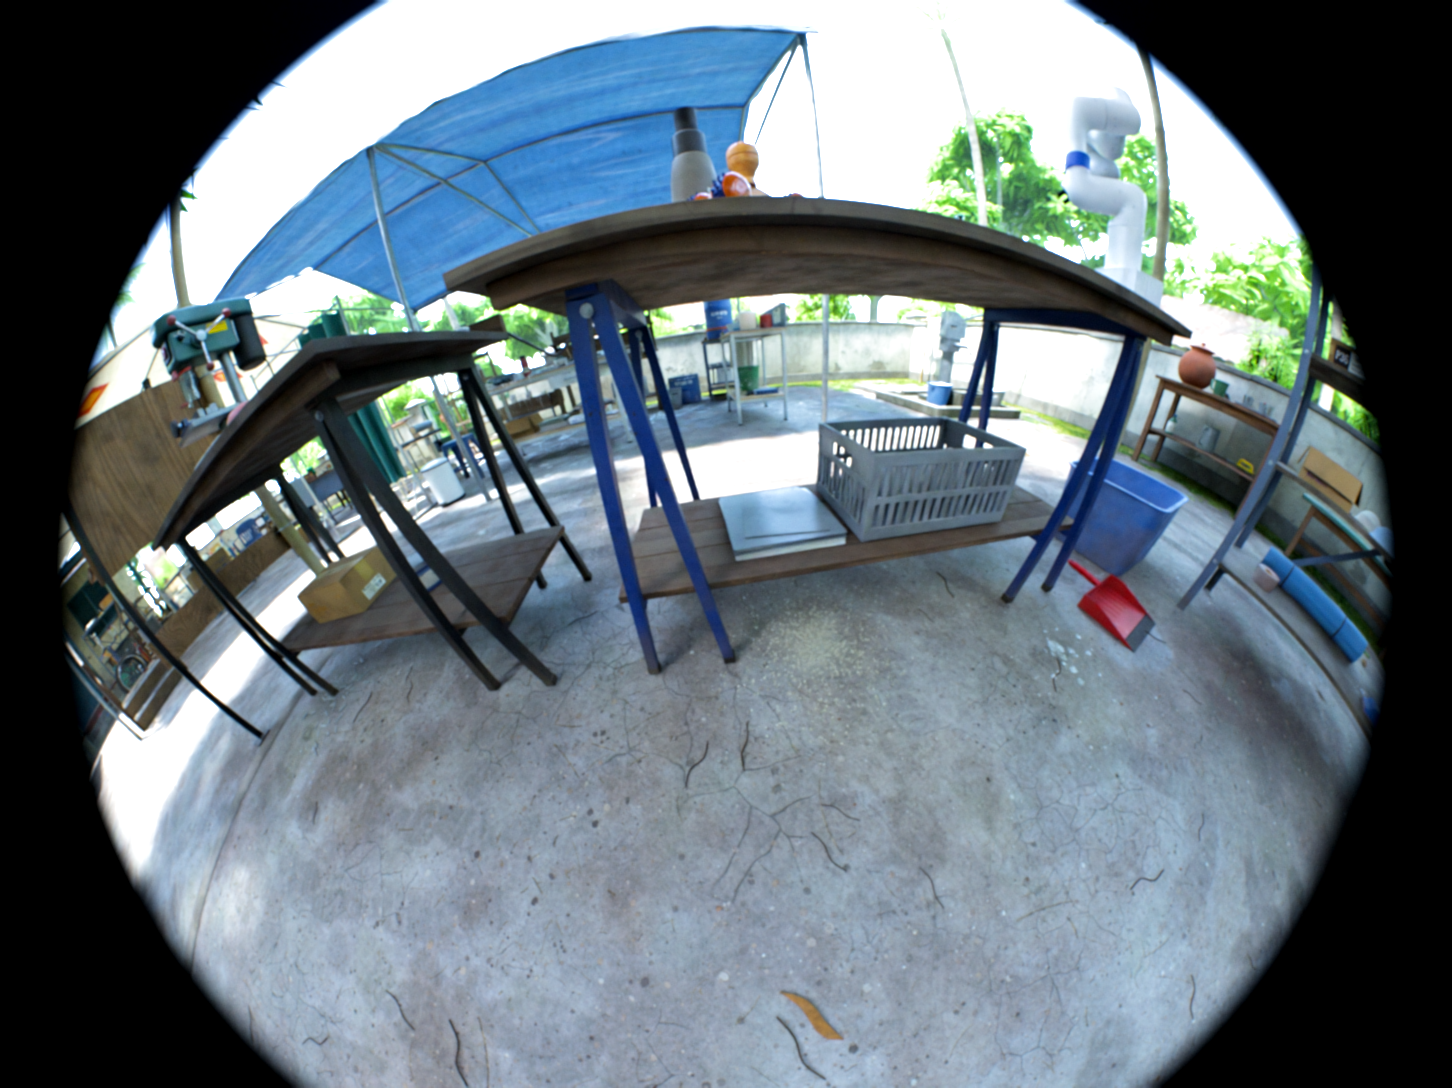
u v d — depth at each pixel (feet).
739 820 1.537
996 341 2.205
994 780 1.425
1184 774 0.912
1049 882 0.912
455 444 7.949
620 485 5.931
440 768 1.802
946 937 0.898
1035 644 2.071
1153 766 1.071
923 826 1.345
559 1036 0.659
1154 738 1.192
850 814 1.478
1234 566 1.267
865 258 0.858
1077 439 6.572
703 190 0.978
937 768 1.571
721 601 2.984
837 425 2.481
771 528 2.255
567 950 1.012
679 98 3.795
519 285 0.774
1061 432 7.084
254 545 2.043
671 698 2.218
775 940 1.050
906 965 0.850
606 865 1.374
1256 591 0.979
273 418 0.716
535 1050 0.575
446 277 0.636
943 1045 0.505
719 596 3.043
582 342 1.014
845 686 2.123
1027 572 2.211
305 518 2.372
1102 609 2.003
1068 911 0.759
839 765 1.705
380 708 2.228
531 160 5.182
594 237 0.674
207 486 0.686
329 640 1.945
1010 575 2.734
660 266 0.832
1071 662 1.861
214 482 0.703
